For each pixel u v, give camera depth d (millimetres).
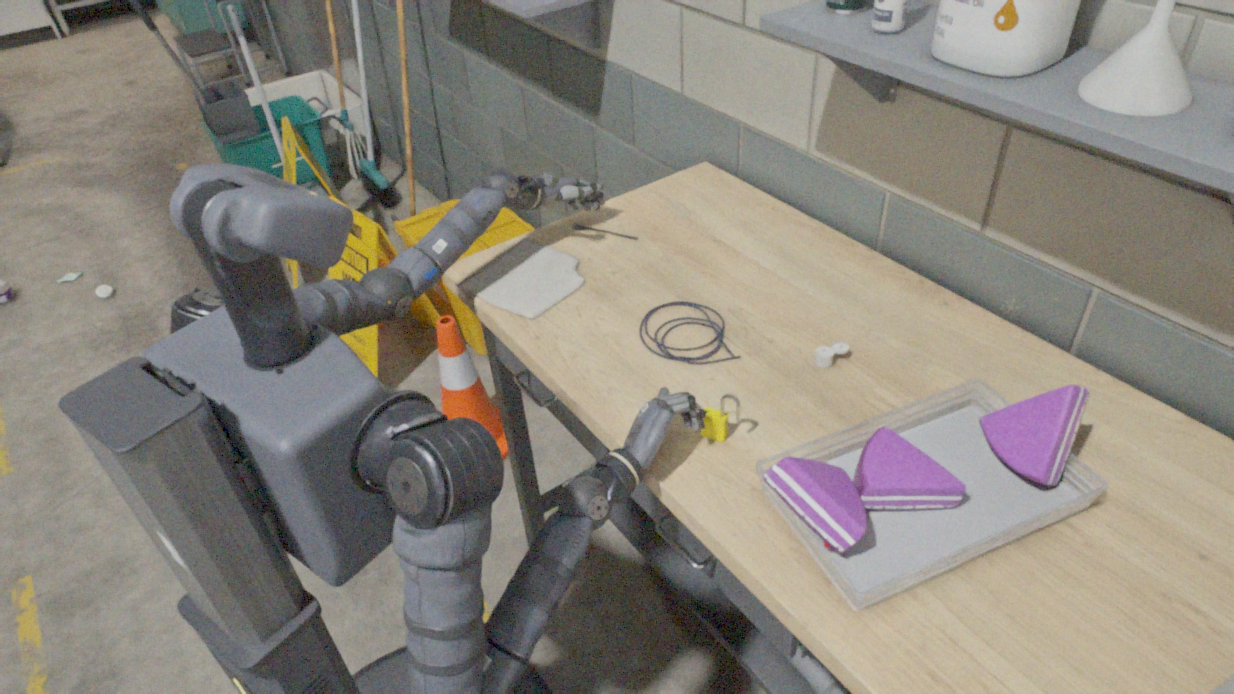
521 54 2505
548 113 2517
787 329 1436
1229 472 1138
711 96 1841
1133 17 1073
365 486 928
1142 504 1105
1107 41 1111
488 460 887
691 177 1881
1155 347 1232
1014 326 1404
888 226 1565
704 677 1910
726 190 1825
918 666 949
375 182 3658
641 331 1451
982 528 1086
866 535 1088
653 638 1994
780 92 1657
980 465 1169
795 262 1592
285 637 1006
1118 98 968
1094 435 1204
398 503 876
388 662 1699
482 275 1615
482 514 897
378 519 968
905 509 1107
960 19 1067
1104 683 922
